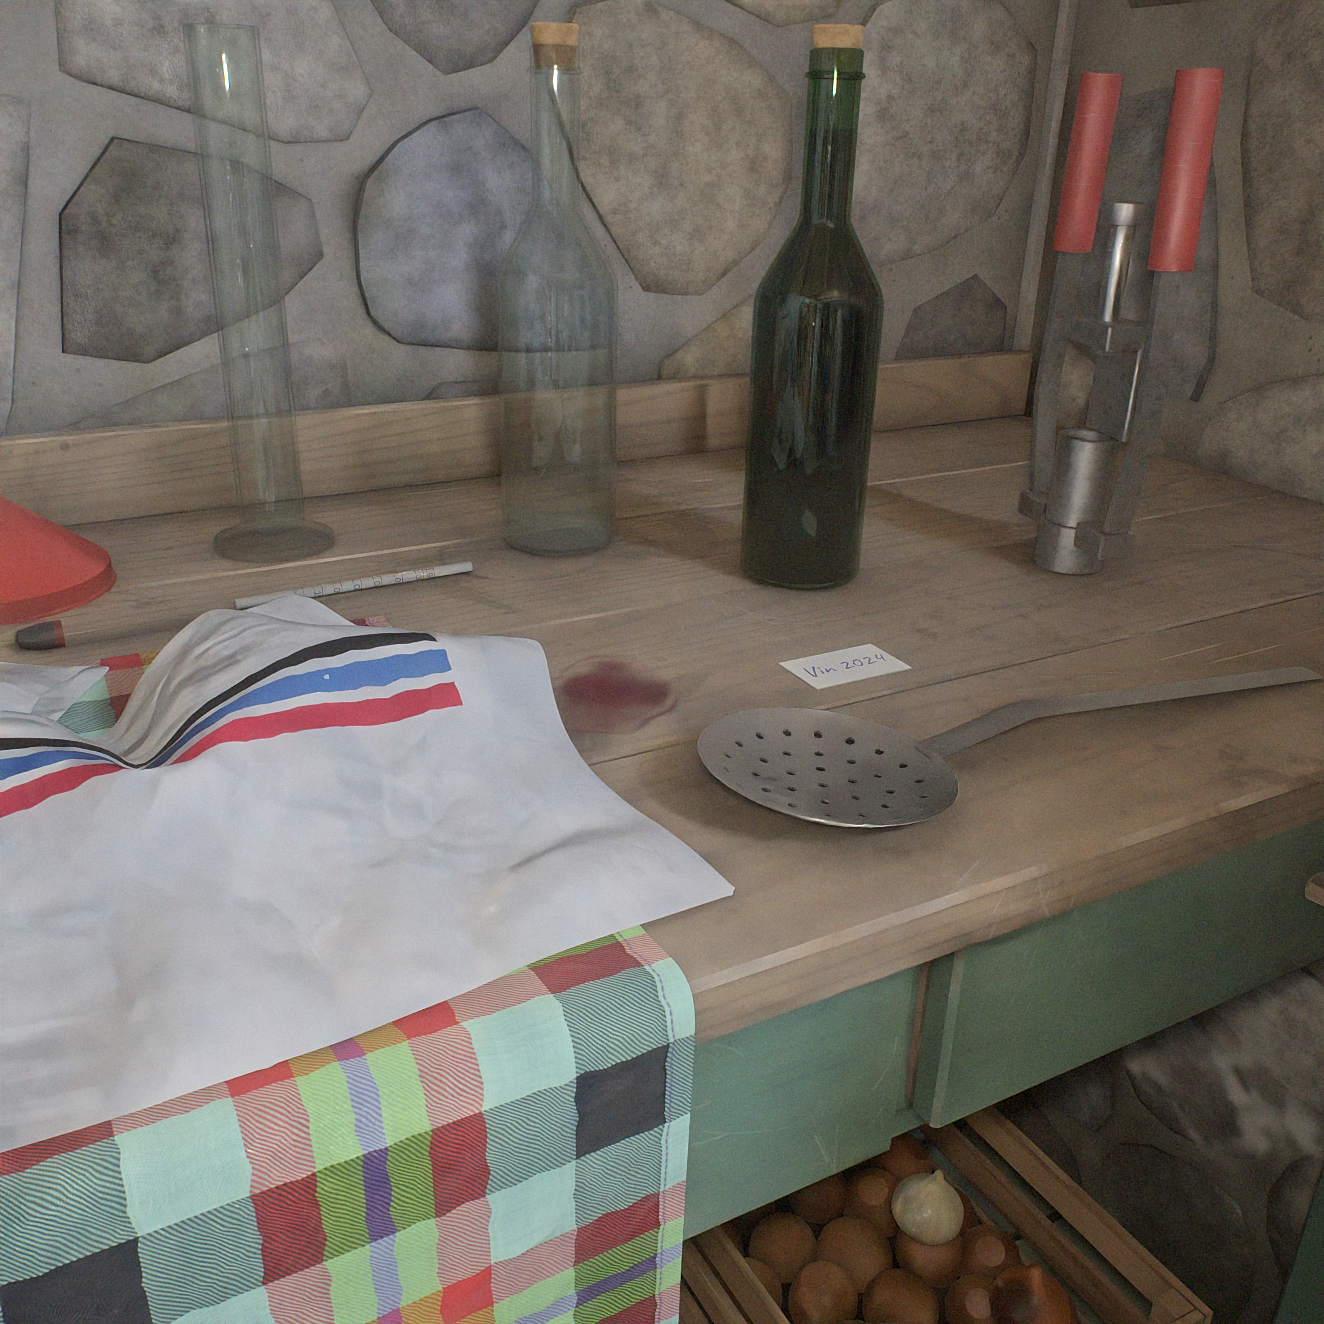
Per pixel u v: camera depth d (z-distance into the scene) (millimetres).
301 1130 354
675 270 1009
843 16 1005
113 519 844
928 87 1056
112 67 774
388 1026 387
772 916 449
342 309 899
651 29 923
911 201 1093
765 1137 499
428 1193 379
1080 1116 1329
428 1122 371
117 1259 335
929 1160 1200
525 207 929
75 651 647
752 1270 972
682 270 1012
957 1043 540
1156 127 1046
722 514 893
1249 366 1011
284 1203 355
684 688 624
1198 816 524
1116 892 512
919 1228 1072
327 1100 359
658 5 922
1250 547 853
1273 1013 1092
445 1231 388
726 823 507
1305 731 596
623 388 995
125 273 815
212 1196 343
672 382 1020
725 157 992
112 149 788
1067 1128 1366
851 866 480
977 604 741
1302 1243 981
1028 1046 568
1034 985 552
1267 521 910
